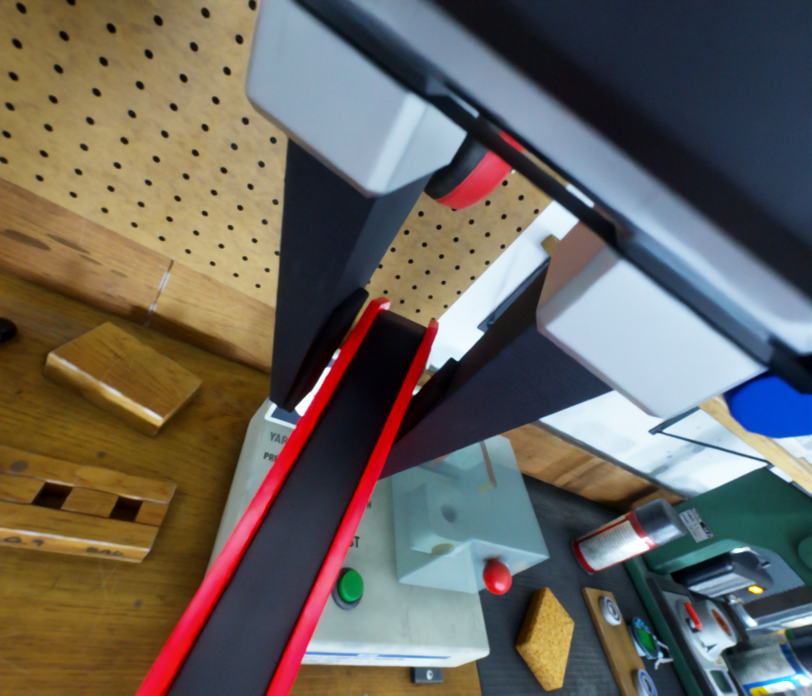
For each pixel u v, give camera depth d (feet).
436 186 0.959
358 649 1.078
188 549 1.163
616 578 2.563
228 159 1.127
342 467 0.172
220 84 1.008
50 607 0.914
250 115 1.060
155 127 1.056
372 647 1.098
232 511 1.168
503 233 1.375
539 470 2.683
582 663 1.870
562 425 2.529
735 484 2.529
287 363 0.217
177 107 1.031
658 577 2.739
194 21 0.923
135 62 0.961
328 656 1.080
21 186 1.118
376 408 0.191
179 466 1.303
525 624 1.763
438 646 1.221
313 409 0.176
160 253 1.294
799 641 2.384
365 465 0.175
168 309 1.523
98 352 1.262
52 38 0.917
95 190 1.145
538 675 1.630
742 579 2.859
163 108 1.030
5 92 0.974
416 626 1.218
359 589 1.143
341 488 0.167
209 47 0.957
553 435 2.419
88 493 1.024
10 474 0.953
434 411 0.184
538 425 2.373
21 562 0.932
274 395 0.247
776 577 3.300
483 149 0.874
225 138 1.091
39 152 1.067
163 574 1.087
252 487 1.181
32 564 0.941
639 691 1.914
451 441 0.192
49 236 1.286
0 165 1.078
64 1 0.878
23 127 1.026
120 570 1.035
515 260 1.659
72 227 1.278
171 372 1.379
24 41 0.915
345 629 1.080
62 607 0.926
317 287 0.169
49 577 0.945
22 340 1.256
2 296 1.306
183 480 1.282
